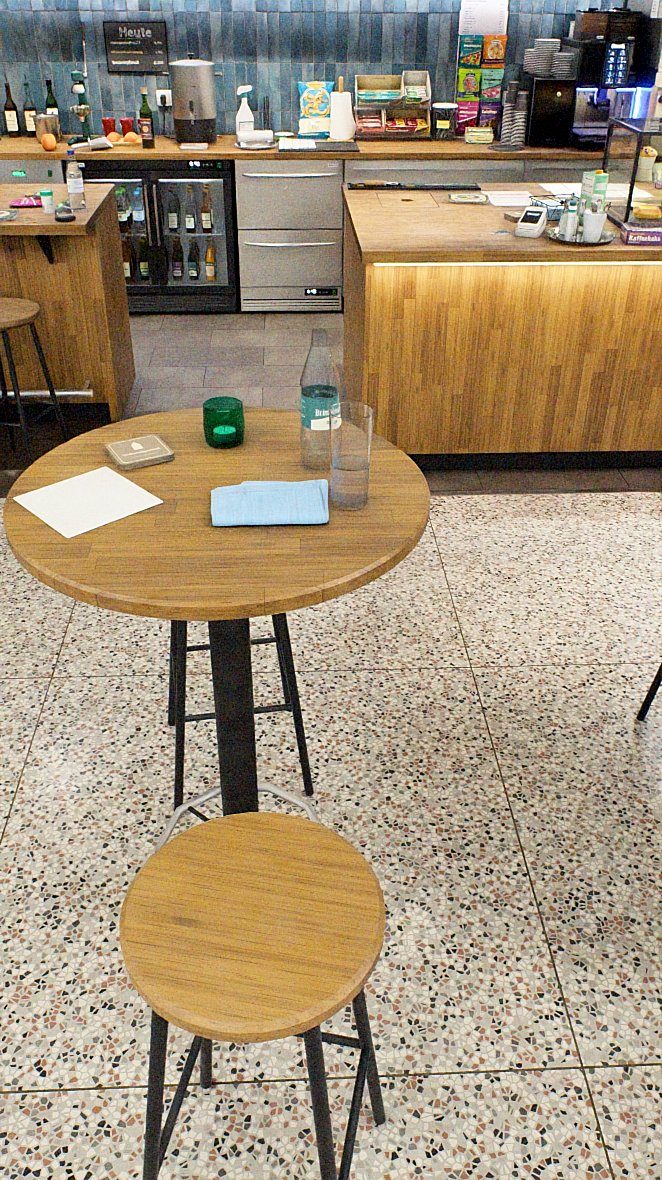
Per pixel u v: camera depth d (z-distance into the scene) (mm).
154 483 1510
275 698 2748
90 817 2361
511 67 5636
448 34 5527
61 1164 1680
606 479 3934
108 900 2153
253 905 1223
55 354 4187
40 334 4136
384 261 3395
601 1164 1686
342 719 2674
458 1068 1831
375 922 1203
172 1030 1892
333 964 1152
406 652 2936
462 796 2429
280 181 5334
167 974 1139
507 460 3984
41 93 5593
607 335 3656
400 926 2100
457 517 3655
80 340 4159
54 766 2510
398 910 2136
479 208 3979
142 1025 1900
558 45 5350
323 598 1276
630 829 2340
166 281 5605
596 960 2032
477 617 3096
